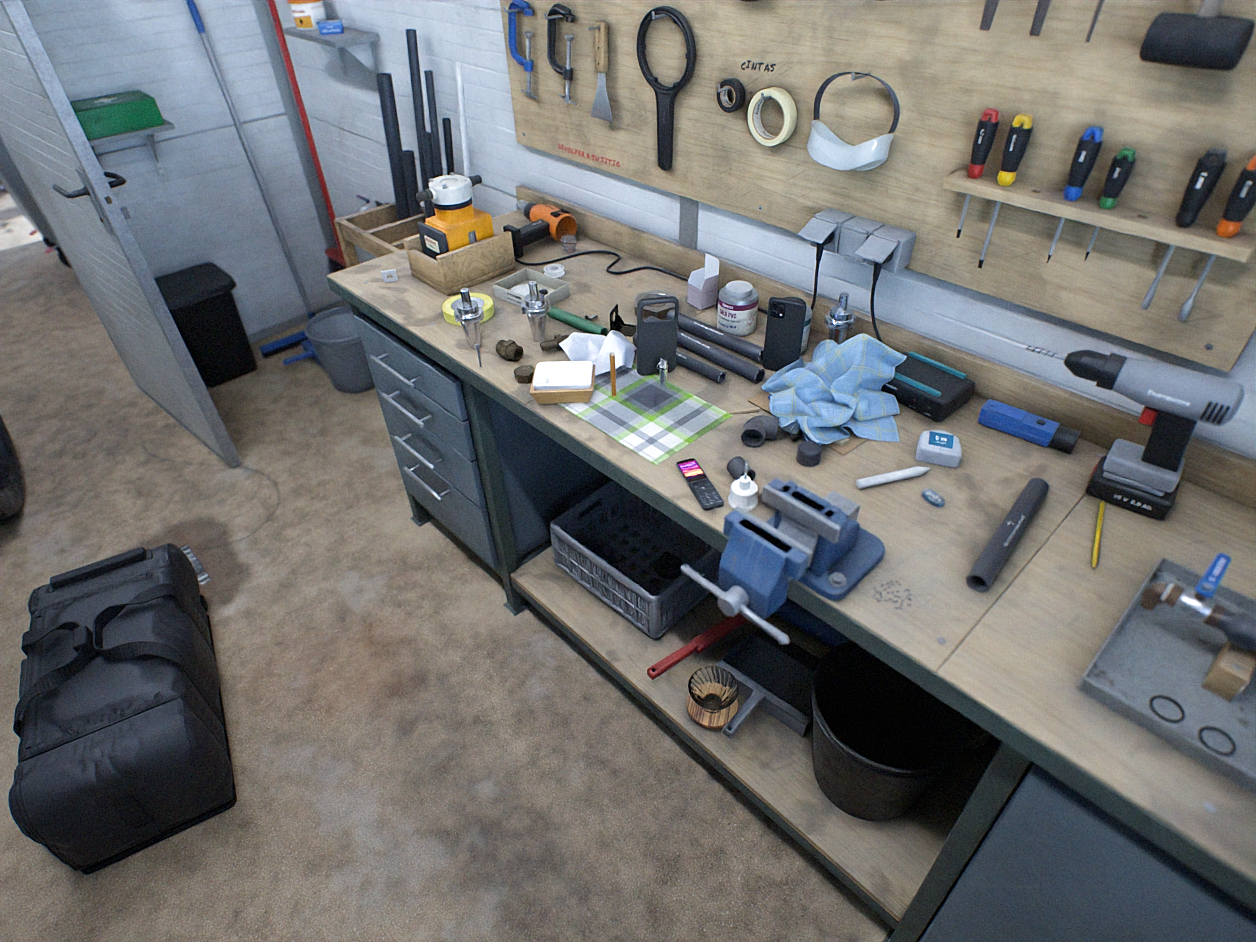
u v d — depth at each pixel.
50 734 1.587
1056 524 1.155
